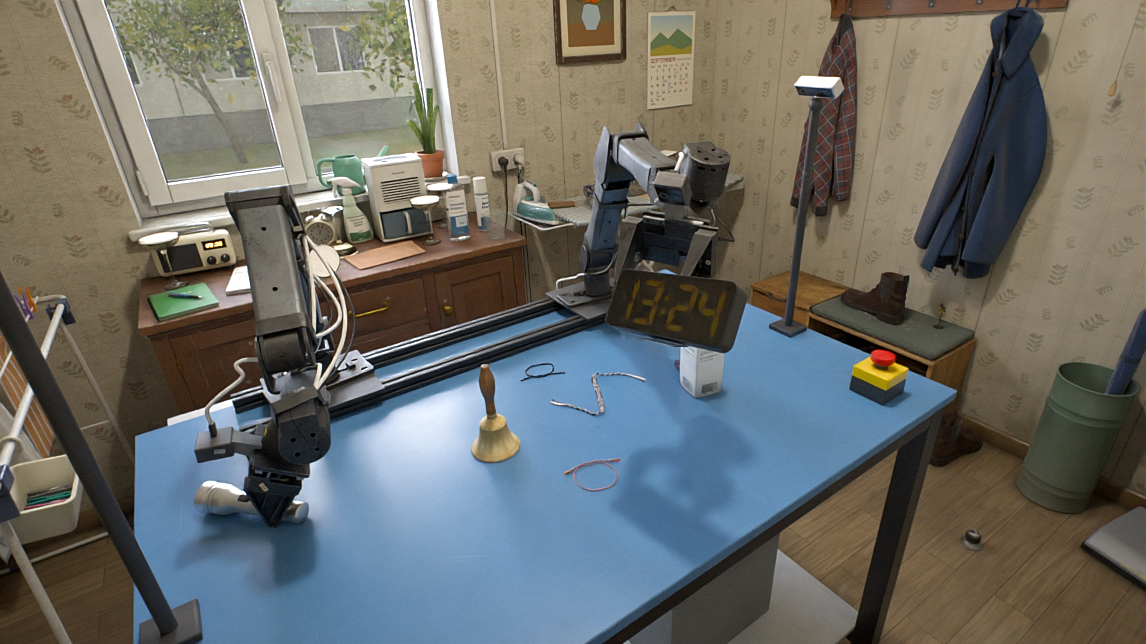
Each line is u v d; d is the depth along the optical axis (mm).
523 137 2529
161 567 787
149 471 967
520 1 2321
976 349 2290
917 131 2254
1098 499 2046
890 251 2476
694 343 698
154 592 659
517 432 1026
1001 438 2289
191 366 1705
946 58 2104
